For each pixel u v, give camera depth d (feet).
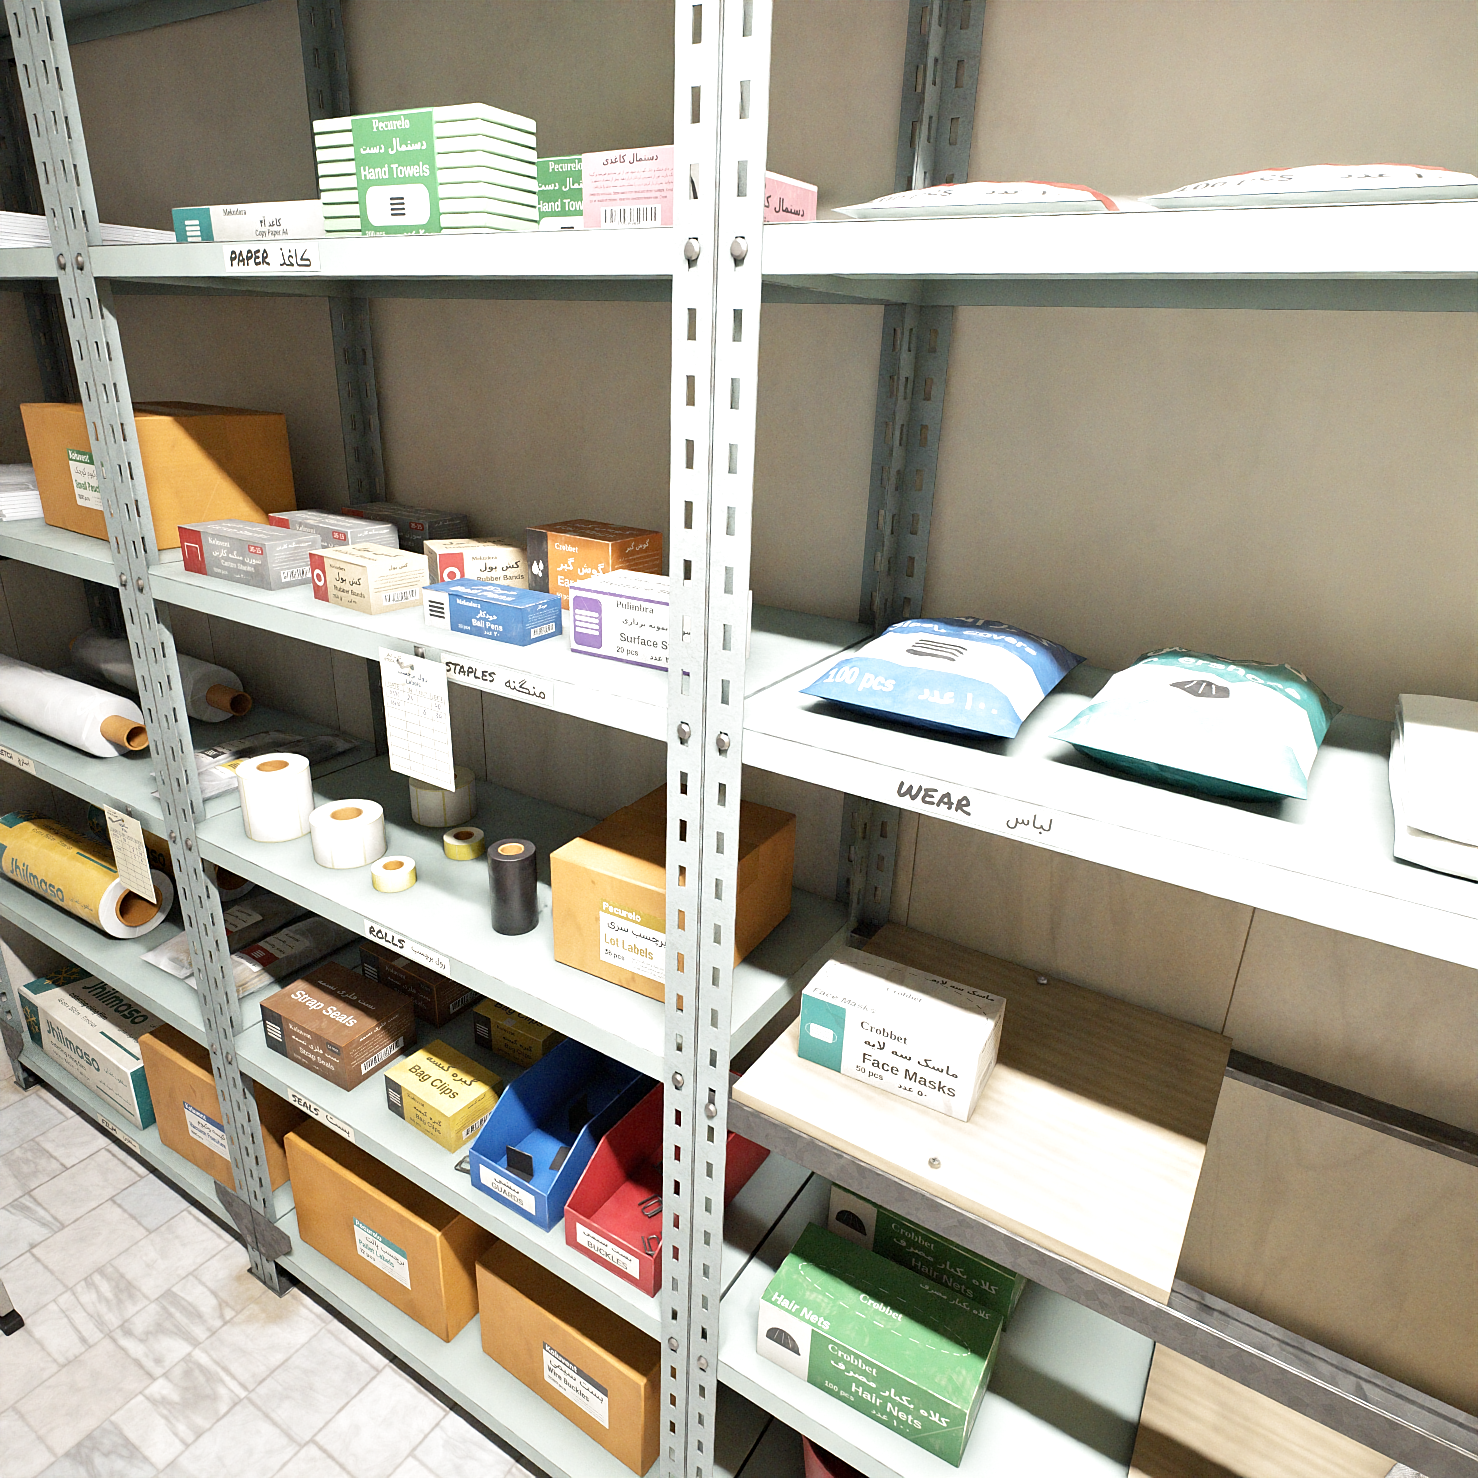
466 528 4.937
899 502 3.769
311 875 4.538
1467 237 1.714
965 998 3.394
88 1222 6.399
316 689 6.327
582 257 2.689
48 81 3.776
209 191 5.496
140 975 5.923
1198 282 3.053
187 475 4.831
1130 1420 3.650
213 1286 6.006
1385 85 2.751
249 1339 5.699
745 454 2.590
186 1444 5.150
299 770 4.801
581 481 4.684
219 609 4.152
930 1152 3.100
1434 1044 3.399
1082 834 2.405
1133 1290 2.725
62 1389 5.391
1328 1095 3.493
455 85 4.413
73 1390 5.388
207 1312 5.846
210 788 5.266
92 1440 5.150
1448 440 2.904
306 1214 5.737
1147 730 2.542
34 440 5.109
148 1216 6.460
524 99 4.244
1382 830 2.374
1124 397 3.332
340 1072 5.058
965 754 2.728
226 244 3.455
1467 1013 3.316
